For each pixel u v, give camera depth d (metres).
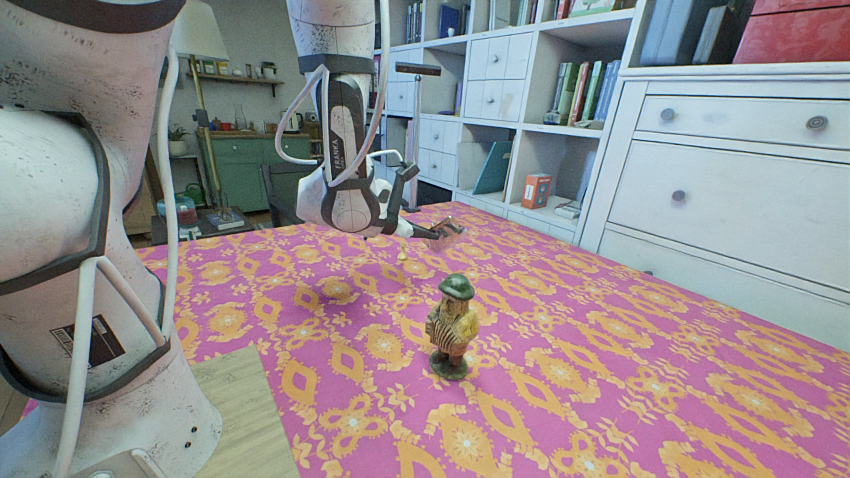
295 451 0.399
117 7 0.196
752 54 0.739
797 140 0.711
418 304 0.717
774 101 0.725
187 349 0.545
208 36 1.499
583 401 0.500
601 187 1.064
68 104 0.244
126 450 0.293
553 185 1.653
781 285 0.778
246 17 2.909
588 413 0.480
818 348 0.661
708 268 0.886
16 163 0.167
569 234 1.256
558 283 0.851
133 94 0.254
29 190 0.170
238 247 0.923
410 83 1.819
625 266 0.979
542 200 1.425
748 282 0.826
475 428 0.445
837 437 0.465
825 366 0.610
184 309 0.644
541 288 0.820
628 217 1.021
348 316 0.660
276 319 0.635
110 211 0.230
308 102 3.506
